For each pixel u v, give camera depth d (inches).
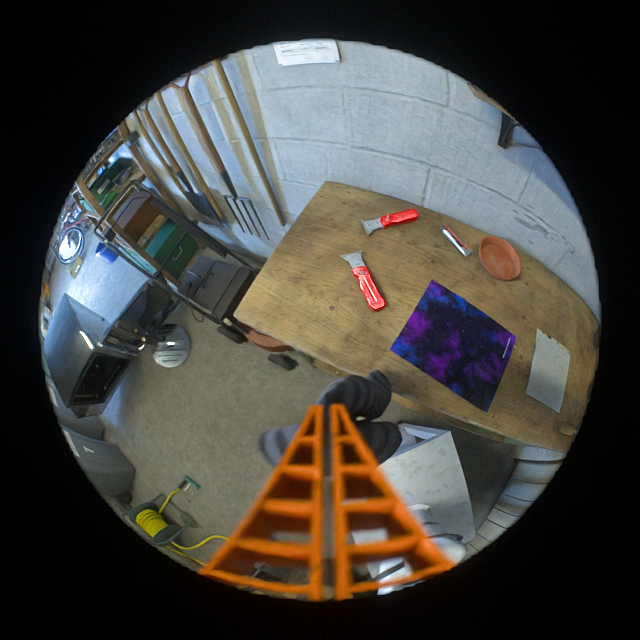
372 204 27.26
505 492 34.53
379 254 24.53
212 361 58.67
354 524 2.03
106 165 42.07
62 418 31.84
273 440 4.88
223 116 24.06
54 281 102.03
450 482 19.96
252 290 24.91
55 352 29.92
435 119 15.38
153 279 43.55
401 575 8.14
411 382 19.68
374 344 21.31
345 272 24.24
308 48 10.98
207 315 51.28
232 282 55.13
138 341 56.05
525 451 34.64
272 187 36.12
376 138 20.86
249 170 34.08
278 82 17.17
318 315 22.96
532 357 18.31
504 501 32.10
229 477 47.60
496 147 14.02
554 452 22.88
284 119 22.63
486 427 17.10
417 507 19.23
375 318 22.15
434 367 19.75
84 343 34.81
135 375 60.22
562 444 13.30
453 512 18.32
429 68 9.31
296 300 23.81
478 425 17.44
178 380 57.95
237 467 48.42
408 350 20.63
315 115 20.83
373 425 7.04
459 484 19.63
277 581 31.39
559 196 12.13
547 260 20.49
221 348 59.63
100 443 43.94
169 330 59.09
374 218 26.39
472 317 20.77
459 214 24.48
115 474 39.04
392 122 18.09
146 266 66.37
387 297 22.73
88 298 77.95
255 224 49.84
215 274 56.26
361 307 22.70
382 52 9.47
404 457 21.99
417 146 19.45
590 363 15.33
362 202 27.55
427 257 23.75
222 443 50.87
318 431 3.05
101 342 37.22
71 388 30.77
